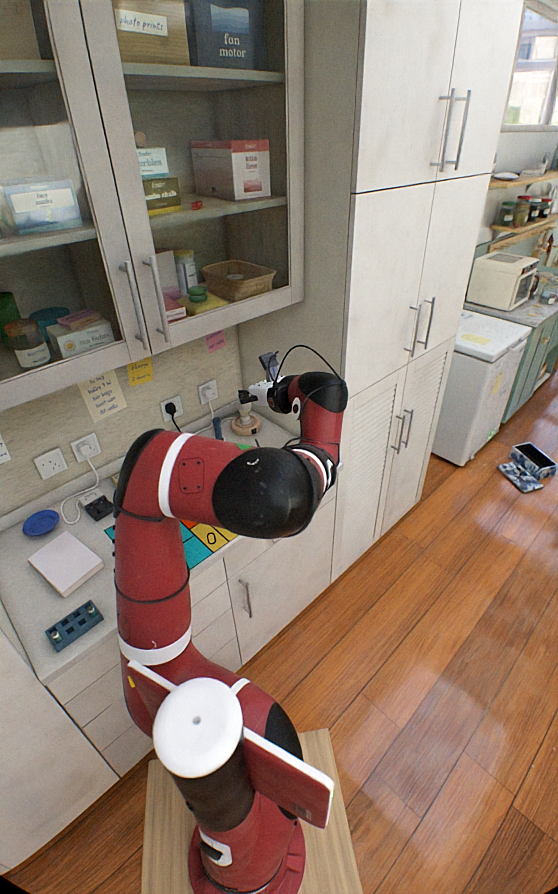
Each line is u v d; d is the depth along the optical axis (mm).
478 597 2069
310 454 612
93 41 719
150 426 1603
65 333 999
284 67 1004
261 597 1613
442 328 1766
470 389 2516
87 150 785
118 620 594
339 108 1012
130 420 1530
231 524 470
